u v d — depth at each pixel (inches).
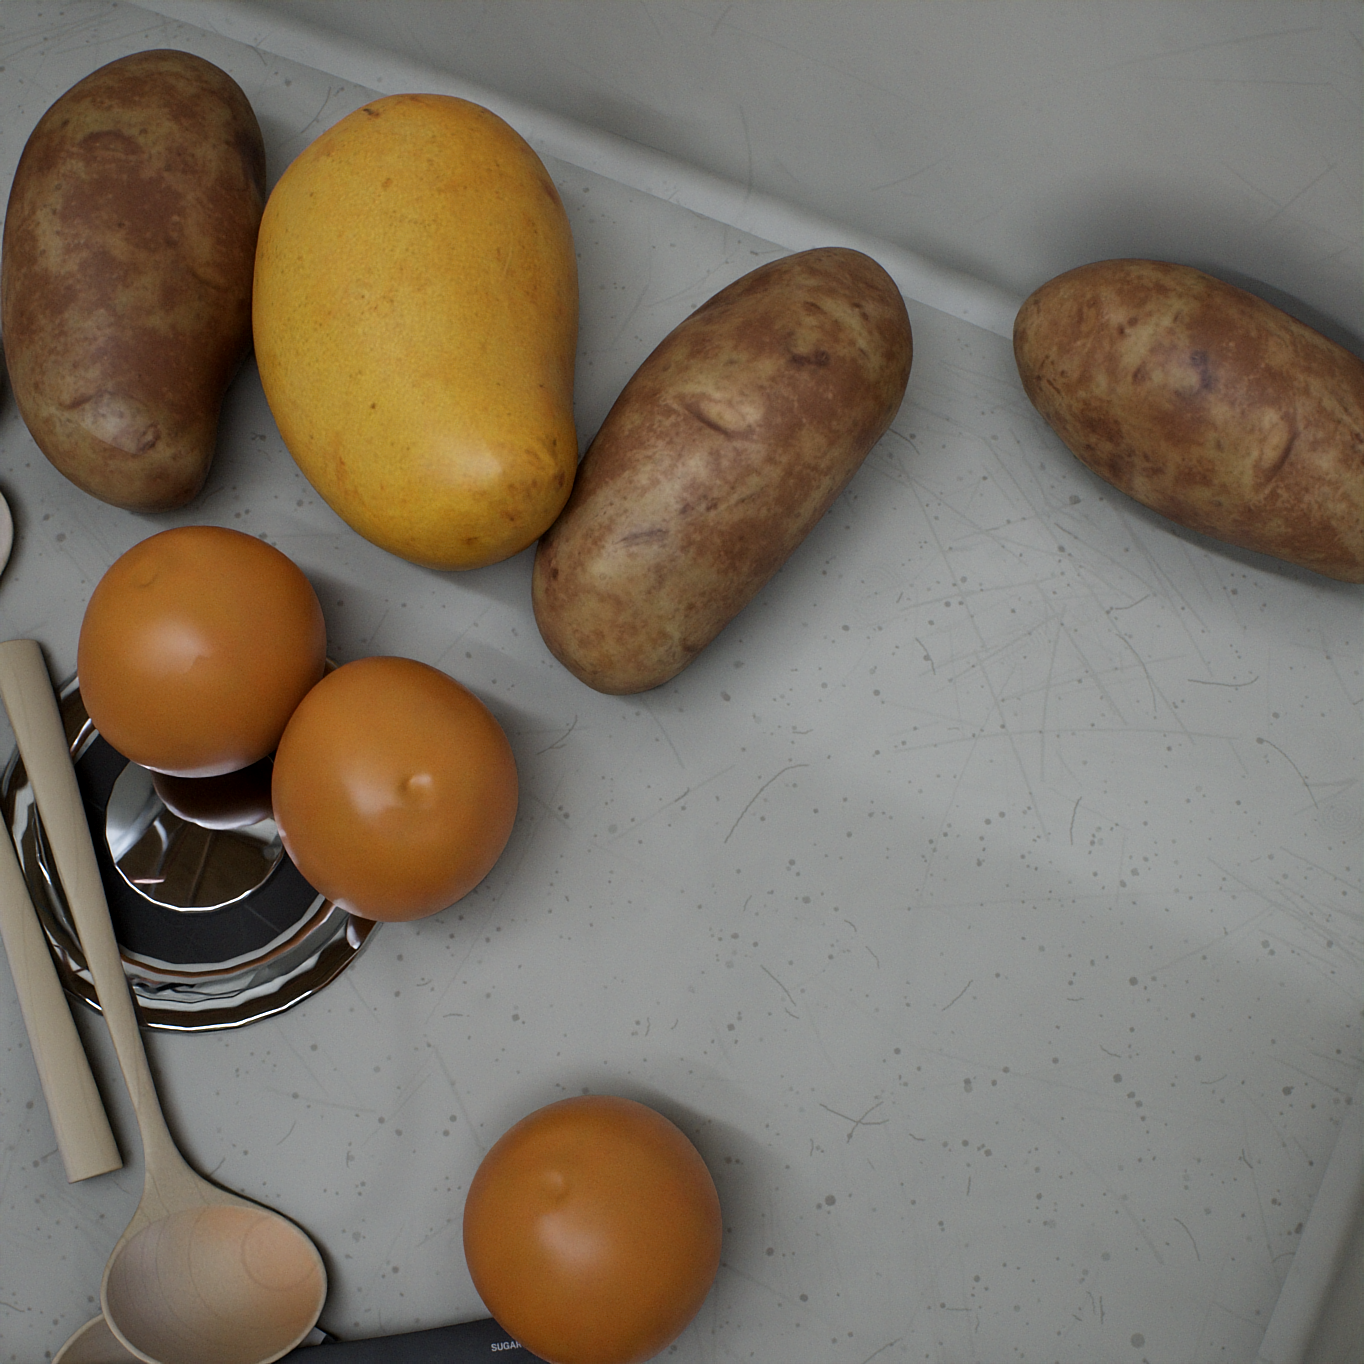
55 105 16.18
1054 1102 15.92
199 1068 15.92
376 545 15.91
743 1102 15.89
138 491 16.03
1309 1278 15.48
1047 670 16.90
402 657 15.27
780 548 15.69
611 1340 13.79
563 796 16.56
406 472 14.97
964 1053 16.02
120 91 16.03
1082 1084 15.96
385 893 14.80
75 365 15.74
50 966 15.80
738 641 16.94
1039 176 16.05
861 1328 15.43
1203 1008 16.13
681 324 15.98
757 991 16.14
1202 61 14.07
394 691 14.74
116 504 16.27
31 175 15.97
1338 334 16.11
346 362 15.16
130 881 16.20
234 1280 15.34
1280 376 15.08
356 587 17.04
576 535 15.45
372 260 15.13
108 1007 15.69
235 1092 15.87
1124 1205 15.70
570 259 15.94
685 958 16.20
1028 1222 15.66
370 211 15.21
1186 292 15.25
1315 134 14.21
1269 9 13.33
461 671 16.84
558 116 18.10
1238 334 15.10
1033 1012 16.11
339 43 18.37
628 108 17.59
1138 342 15.28
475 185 15.34
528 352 15.23
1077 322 15.66
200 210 16.11
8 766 16.52
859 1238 15.61
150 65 16.24
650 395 15.34
